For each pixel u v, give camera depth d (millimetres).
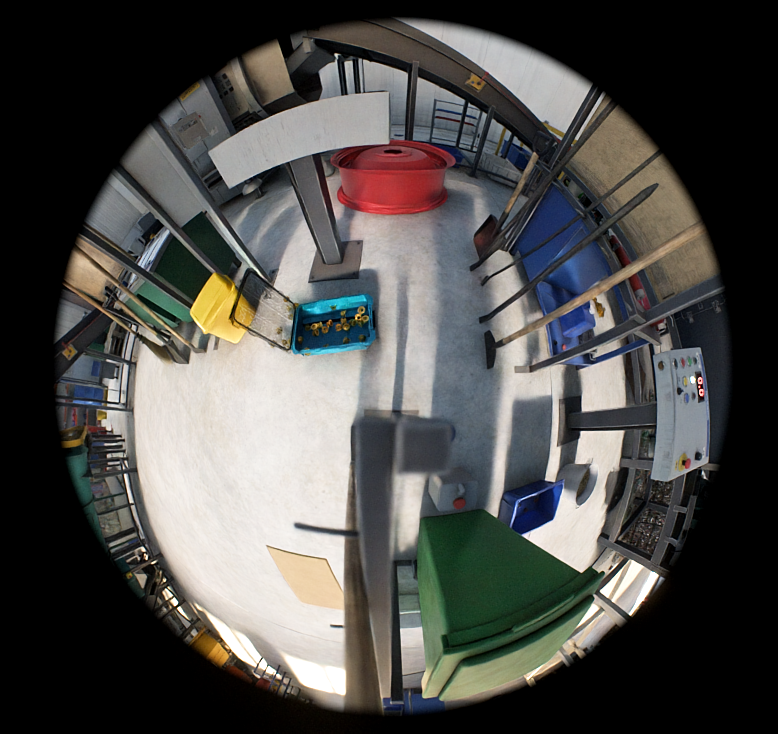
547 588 150
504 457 997
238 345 1100
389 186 1062
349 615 84
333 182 1440
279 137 240
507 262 1241
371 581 125
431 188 1143
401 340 1112
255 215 1379
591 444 983
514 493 870
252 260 886
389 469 154
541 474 964
